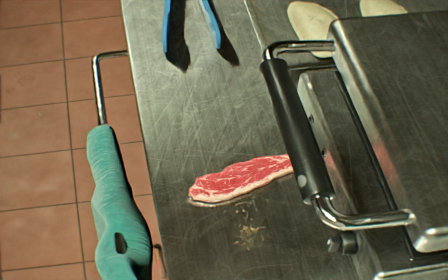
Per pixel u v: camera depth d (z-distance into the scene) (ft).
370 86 2.162
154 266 5.490
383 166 2.076
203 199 2.549
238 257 2.427
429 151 2.001
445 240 1.852
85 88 6.684
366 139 2.394
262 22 3.181
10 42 7.089
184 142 2.746
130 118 6.452
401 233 2.164
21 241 5.610
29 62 6.904
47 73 6.808
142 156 6.177
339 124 2.471
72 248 5.580
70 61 6.915
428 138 2.031
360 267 2.264
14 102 6.565
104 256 2.501
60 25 7.254
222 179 2.594
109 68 6.855
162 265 3.821
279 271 2.394
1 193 5.906
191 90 2.920
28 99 6.590
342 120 2.483
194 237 2.476
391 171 2.012
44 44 7.070
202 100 2.885
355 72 2.213
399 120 2.073
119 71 6.830
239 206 2.562
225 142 2.748
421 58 2.242
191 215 2.535
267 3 3.270
